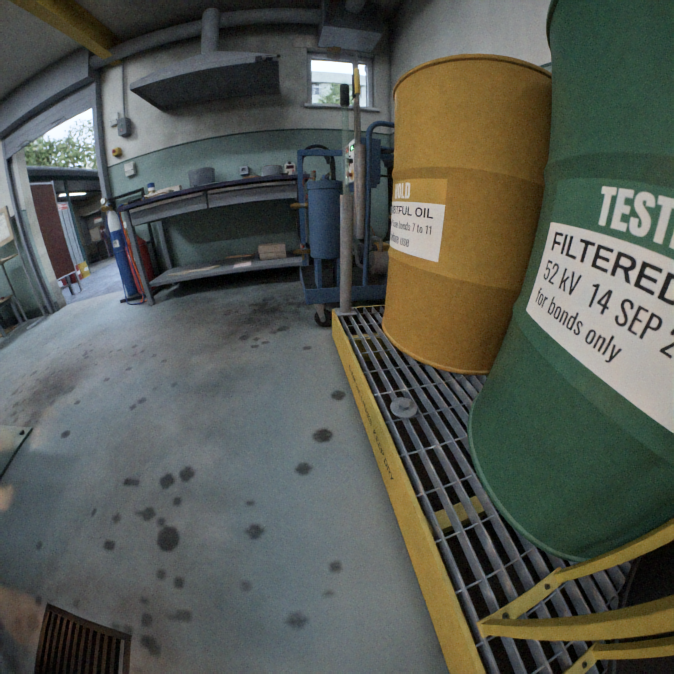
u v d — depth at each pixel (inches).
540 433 10.34
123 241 63.62
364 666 7.71
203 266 75.33
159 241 74.31
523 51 14.31
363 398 27.19
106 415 27.19
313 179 36.25
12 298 60.60
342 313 40.91
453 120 14.25
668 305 3.55
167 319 55.55
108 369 36.98
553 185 8.73
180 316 56.66
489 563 13.03
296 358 40.36
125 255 65.98
